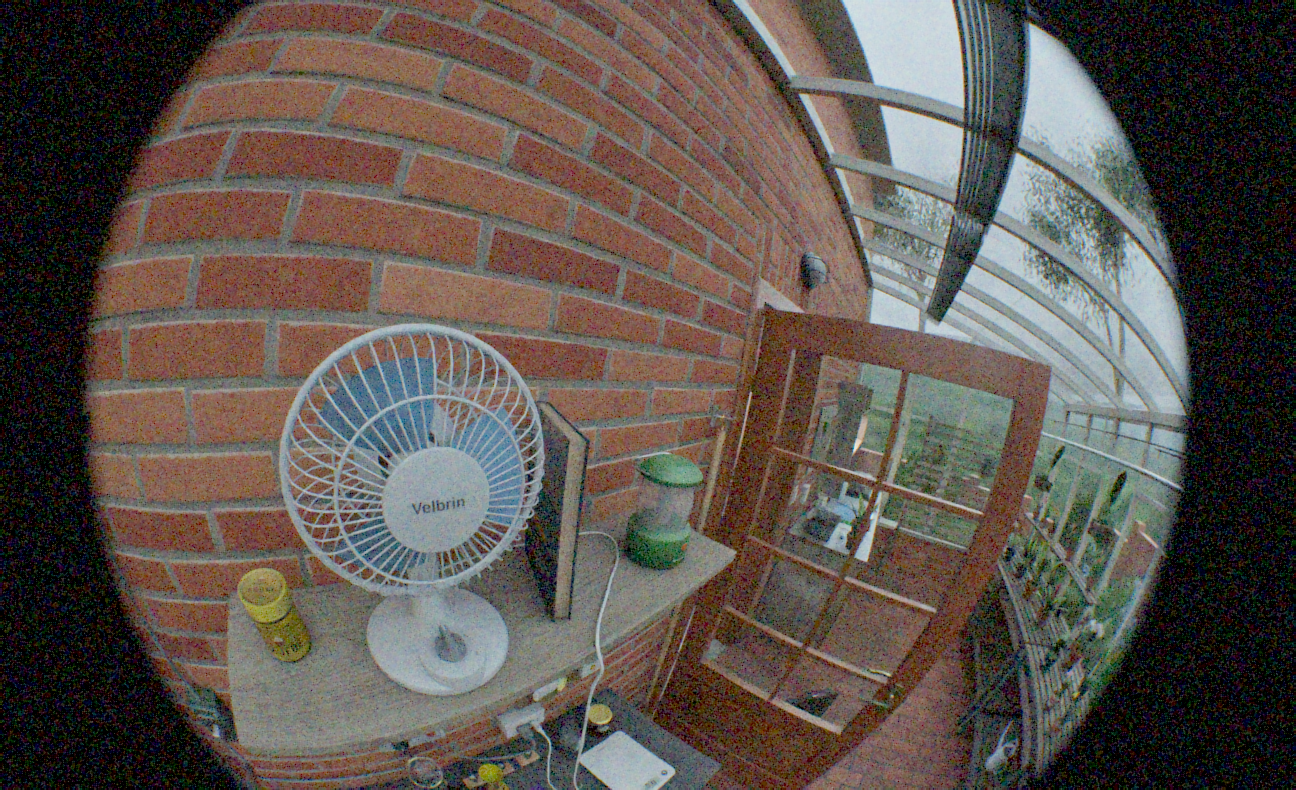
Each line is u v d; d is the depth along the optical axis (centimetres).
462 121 30.6
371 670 20.6
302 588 25.5
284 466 14.4
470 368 41.5
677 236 65.1
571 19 33.3
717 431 88.6
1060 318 81.5
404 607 28.6
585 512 63.5
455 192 33.6
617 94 45.1
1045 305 88.2
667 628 99.4
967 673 118.8
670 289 67.2
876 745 93.5
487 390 44.0
